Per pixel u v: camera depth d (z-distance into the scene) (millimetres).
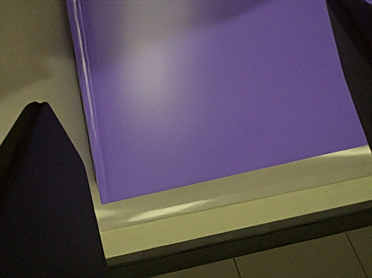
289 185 285
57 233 65
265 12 169
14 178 60
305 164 273
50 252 63
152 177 225
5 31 162
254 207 294
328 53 193
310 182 289
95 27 156
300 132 228
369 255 2583
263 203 293
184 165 224
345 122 232
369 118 62
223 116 205
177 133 206
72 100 192
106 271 75
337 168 285
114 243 283
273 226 2631
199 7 161
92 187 238
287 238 2674
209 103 197
